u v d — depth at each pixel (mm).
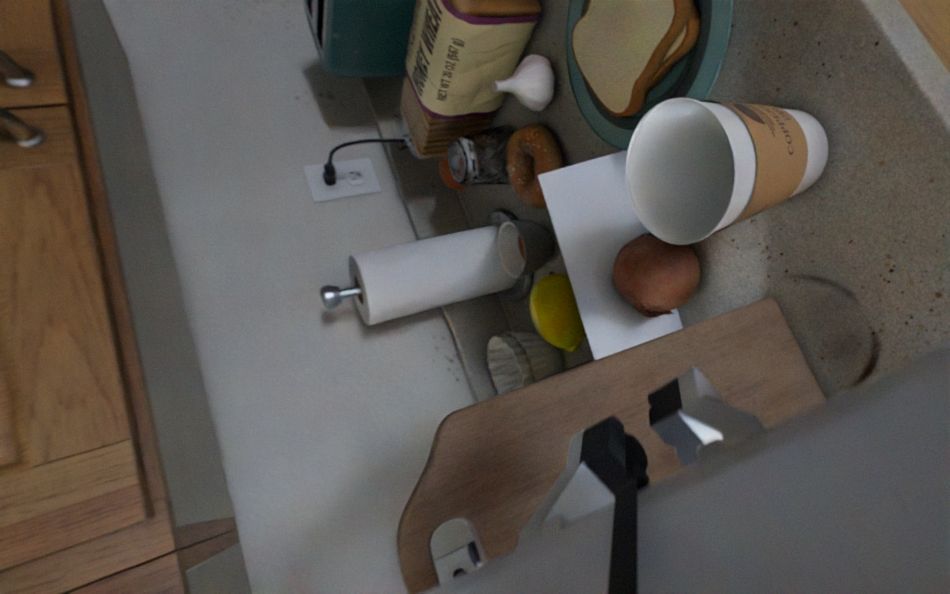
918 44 298
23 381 353
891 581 53
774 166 299
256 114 855
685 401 121
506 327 836
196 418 575
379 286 654
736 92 383
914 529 55
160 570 355
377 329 790
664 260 422
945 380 66
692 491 83
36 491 334
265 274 766
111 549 351
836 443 70
